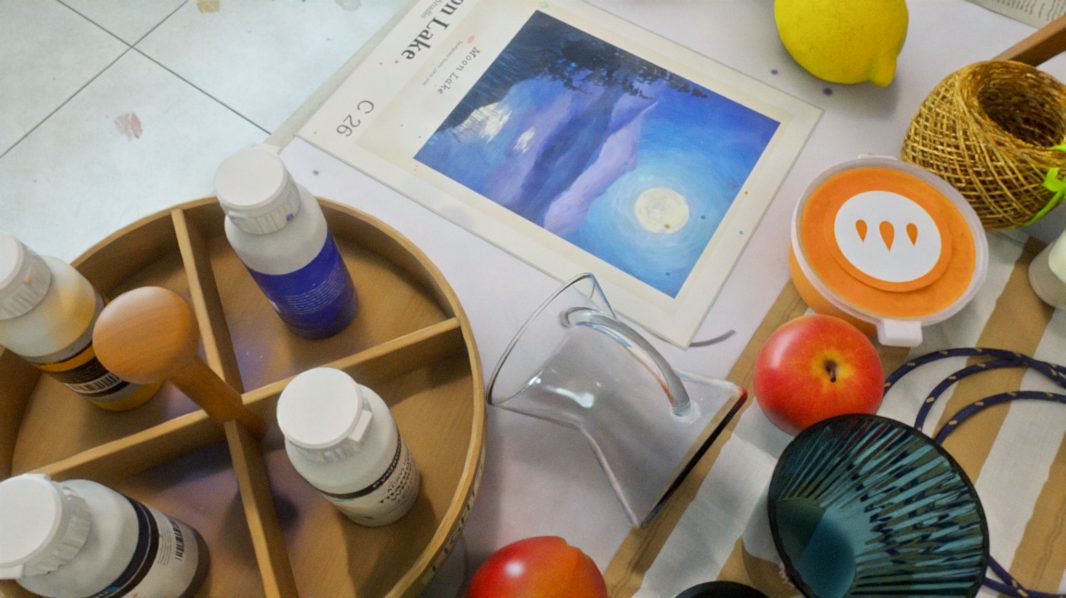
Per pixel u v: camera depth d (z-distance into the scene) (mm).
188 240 435
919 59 569
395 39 576
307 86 1498
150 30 1559
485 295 488
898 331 432
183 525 383
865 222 466
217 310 441
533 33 578
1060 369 461
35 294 335
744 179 524
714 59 569
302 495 413
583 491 436
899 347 472
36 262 334
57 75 1509
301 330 437
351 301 443
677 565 419
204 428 401
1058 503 433
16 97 1486
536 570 358
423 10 588
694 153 533
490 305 485
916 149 493
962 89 464
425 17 585
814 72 539
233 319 456
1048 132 487
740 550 422
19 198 1390
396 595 358
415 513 409
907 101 553
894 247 459
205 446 420
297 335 448
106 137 1447
